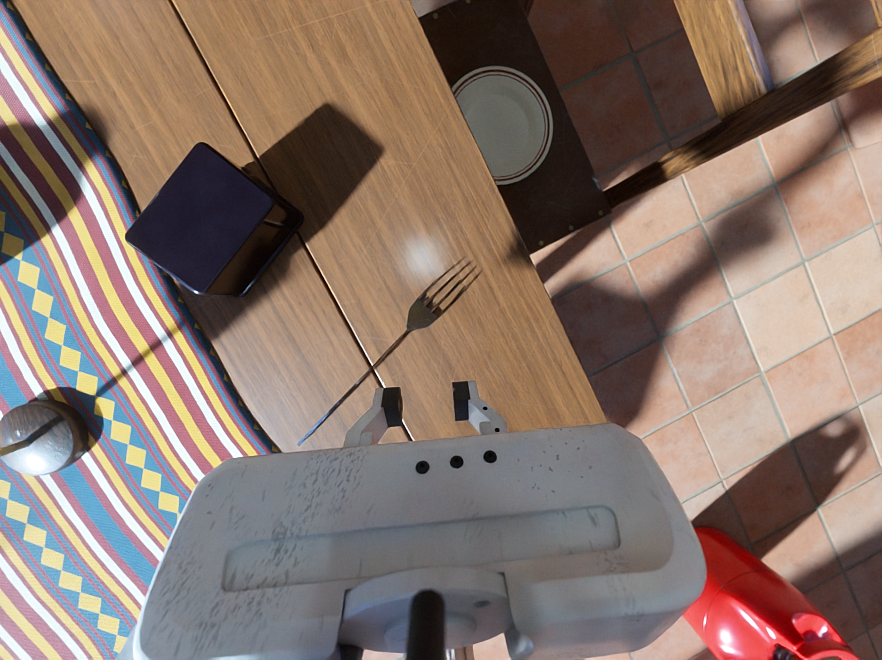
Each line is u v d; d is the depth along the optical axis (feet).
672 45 3.407
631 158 3.471
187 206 0.728
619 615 0.321
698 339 3.678
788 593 2.976
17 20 0.821
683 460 3.774
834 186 3.666
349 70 0.895
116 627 0.955
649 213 3.523
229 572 0.390
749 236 3.633
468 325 0.973
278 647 0.330
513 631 0.406
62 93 0.841
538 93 1.826
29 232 0.860
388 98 0.908
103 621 0.951
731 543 3.568
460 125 0.928
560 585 0.331
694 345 3.680
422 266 0.950
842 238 3.724
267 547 0.410
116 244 0.877
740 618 3.004
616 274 3.545
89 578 0.939
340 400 0.912
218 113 0.877
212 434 0.934
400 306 0.953
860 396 3.892
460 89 1.796
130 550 0.942
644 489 0.432
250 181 0.735
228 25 0.863
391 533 0.417
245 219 0.739
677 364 3.682
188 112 0.871
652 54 3.399
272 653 0.327
